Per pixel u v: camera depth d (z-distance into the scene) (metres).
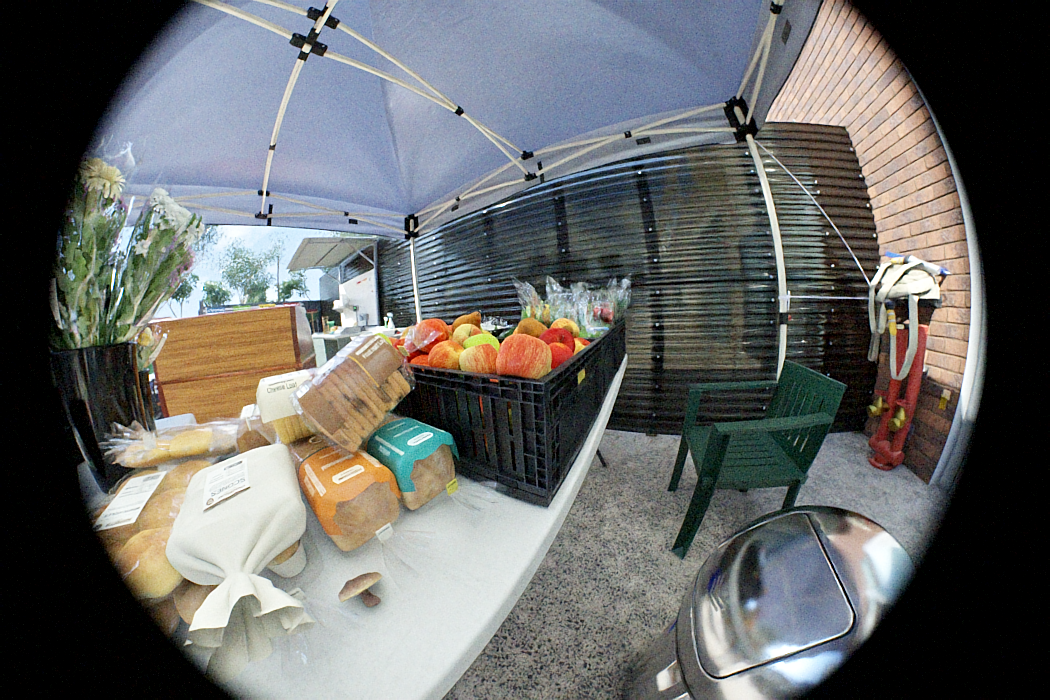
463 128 1.293
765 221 0.993
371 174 1.554
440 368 0.373
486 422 0.335
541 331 0.572
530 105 1.100
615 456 1.395
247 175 0.843
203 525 0.059
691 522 0.590
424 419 0.423
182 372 0.638
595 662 0.268
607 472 1.245
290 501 0.132
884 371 0.483
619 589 0.515
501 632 0.400
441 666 0.076
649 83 0.817
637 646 0.287
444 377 0.361
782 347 0.844
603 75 0.843
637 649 0.277
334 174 1.331
